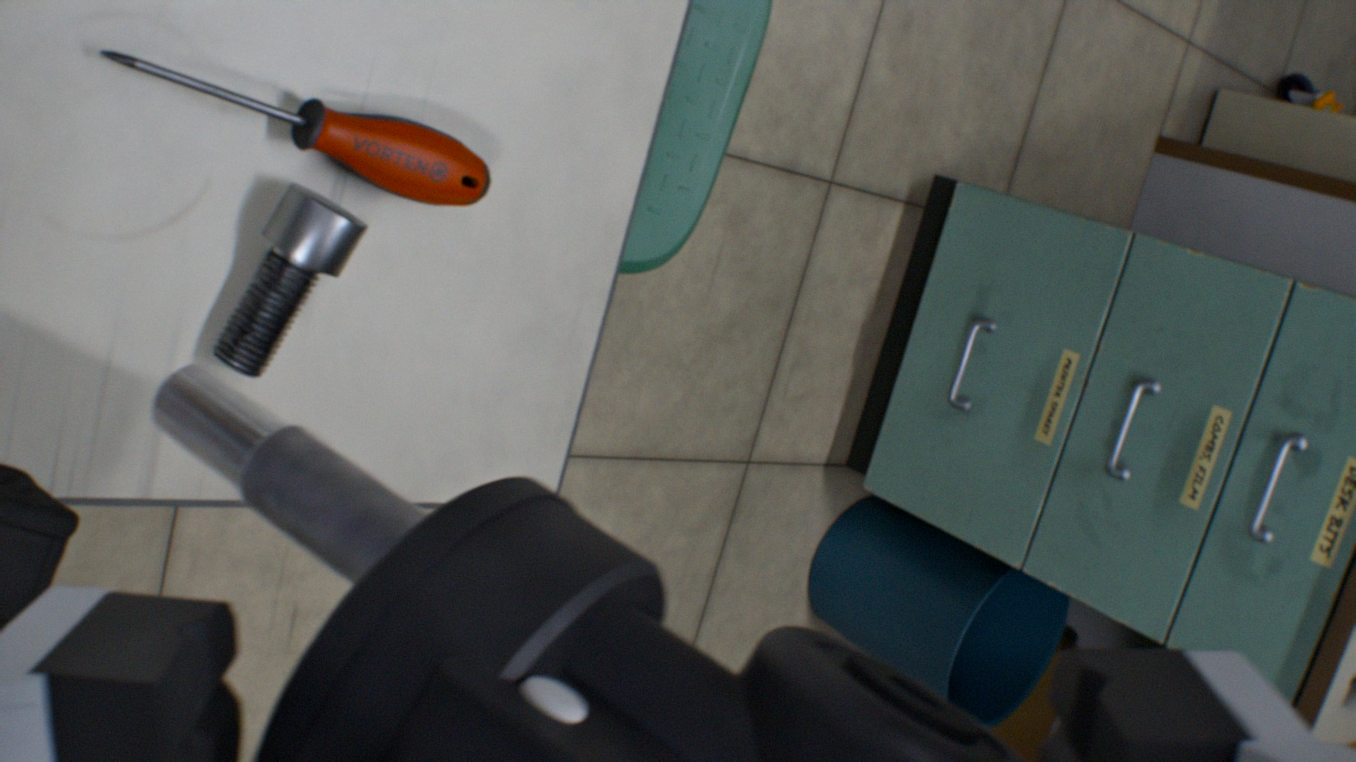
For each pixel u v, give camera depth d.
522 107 0.495
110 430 0.429
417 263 0.487
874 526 1.915
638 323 1.584
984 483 1.674
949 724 0.104
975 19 1.808
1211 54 2.254
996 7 1.830
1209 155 2.146
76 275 0.406
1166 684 0.095
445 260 0.494
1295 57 2.468
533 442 0.551
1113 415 1.546
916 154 1.817
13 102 0.377
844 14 1.641
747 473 1.801
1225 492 1.434
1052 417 1.607
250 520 1.326
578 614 0.103
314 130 0.422
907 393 1.777
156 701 0.087
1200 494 1.456
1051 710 2.234
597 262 0.542
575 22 0.497
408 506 0.121
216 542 1.308
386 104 0.458
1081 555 1.562
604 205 0.535
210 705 0.102
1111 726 0.090
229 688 0.106
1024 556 1.624
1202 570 1.446
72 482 0.426
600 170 0.528
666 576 1.762
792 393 1.808
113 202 0.406
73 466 0.425
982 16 1.816
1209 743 0.087
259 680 1.393
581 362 0.554
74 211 0.399
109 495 0.436
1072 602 2.279
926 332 1.761
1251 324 1.427
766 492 1.841
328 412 0.482
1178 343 1.491
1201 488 1.456
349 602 0.101
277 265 0.432
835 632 2.062
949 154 1.865
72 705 0.087
